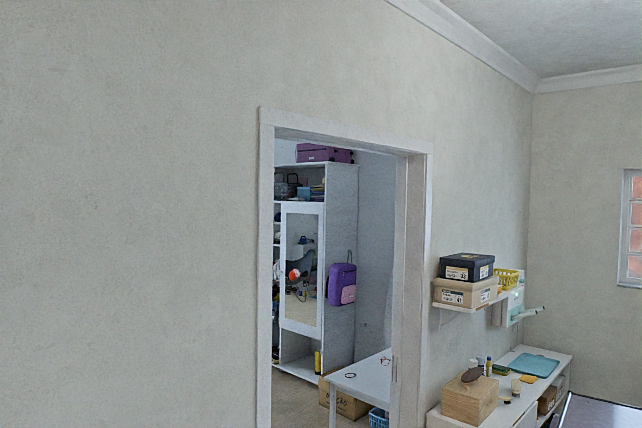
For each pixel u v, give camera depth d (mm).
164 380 1082
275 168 4838
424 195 2014
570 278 3003
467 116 2329
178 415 1114
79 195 917
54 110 873
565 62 2664
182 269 1109
